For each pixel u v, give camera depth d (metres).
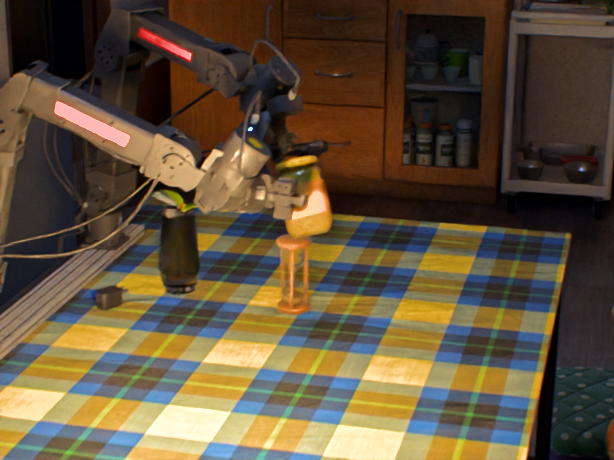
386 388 1.985
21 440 1.824
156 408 1.918
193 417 1.892
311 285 2.388
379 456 1.785
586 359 3.828
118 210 2.521
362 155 5.218
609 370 3.285
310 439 1.830
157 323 2.218
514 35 4.847
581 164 5.089
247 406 1.926
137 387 1.984
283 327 2.204
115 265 2.482
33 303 2.250
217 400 1.944
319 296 2.337
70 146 3.435
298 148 2.191
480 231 2.678
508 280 2.416
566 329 4.037
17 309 2.219
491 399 1.951
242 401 1.941
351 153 5.225
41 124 3.434
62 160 3.452
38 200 3.504
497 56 4.981
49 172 3.471
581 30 4.786
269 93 2.171
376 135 5.180
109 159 2.438
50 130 3.434
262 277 2.425
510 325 2.217
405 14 5.009
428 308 2.286
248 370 2.043
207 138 5.341
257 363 2.068
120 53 2.329
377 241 2.617
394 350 2.117
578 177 4.988
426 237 2.642
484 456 1.787
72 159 3.447
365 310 2.277
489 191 5.210
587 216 5.086
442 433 1.849
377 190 5.312
